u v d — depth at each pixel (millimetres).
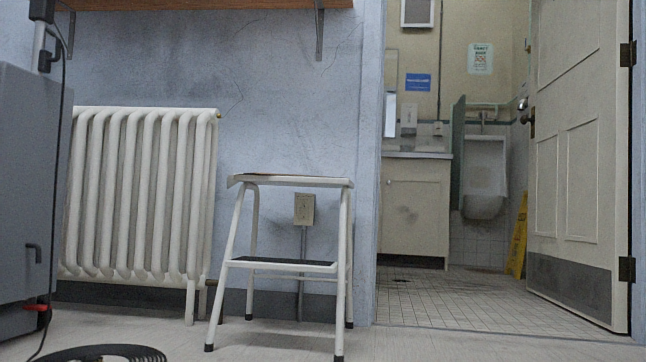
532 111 2528
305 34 1683
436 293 2317
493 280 2906
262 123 1680
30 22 1836
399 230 3345
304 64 1675
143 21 1771
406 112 3801
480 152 3778
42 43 1231
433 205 3327
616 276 1626
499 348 1389
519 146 3512
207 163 1551
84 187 1602
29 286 1215
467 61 3874
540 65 2442
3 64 1103
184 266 1541
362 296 1576
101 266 1503
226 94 1706
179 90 1732
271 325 1531
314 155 1646
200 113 1549
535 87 2503
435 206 3324
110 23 1789
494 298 2253
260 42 1703
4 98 1105
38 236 1237
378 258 3421
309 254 1623
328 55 1666
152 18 1767
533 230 2443
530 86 2584
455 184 3575
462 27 3900
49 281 1224
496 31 3861
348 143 1633
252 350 1254
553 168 2211
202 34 1736
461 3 3916
